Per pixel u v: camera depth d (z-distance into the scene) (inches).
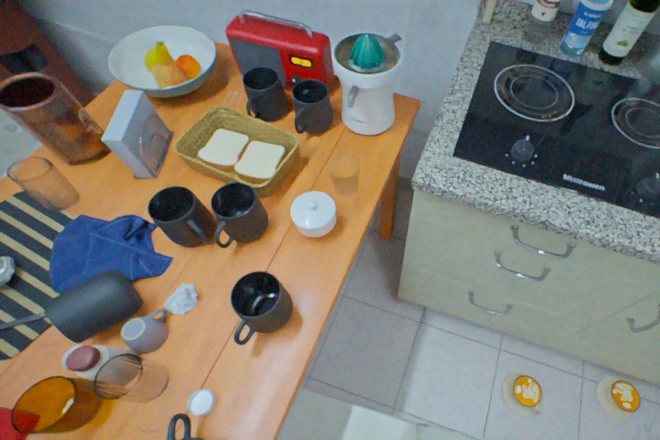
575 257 33.15
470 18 41.27
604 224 27.85
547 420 53.58
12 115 28.86
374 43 32.02
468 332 58.93
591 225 27.72
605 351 48.98
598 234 27.38
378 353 56.33
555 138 31.46
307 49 35.63
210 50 39.66
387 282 61.96
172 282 29.61
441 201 32.44
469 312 52.53
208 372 26.64
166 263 30.28
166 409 25.35
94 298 24.97
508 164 29.66
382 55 32.84
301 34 36.31
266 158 34.11
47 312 24.09
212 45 38.78
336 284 30.59
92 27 61.95
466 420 52.78
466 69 35.30
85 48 67.08
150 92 35.47
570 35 36.03
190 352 27.20
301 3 46.15
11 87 30.08
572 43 36.35
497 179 29.14
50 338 27.02
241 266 30.71
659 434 53.90
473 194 28.26
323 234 31.30
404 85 51.73
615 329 42.64
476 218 32.93
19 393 25.30
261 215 30.31
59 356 26.49
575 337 48.21
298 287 30.21
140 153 32.20
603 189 29.16
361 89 33.04
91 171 34.04
